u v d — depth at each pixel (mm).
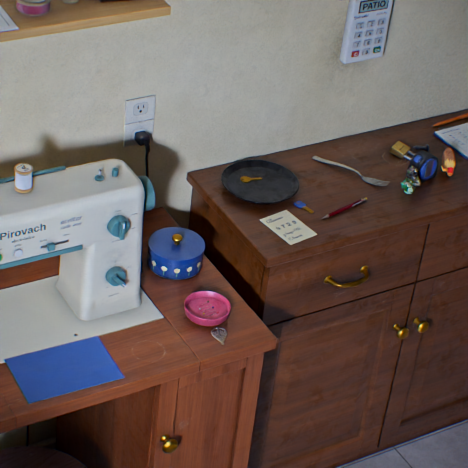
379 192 2921
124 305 2581
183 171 2910
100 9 2380
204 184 2876
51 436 3181
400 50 3044
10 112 2583
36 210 2352
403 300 3002
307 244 2729
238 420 2679
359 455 3370
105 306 2559
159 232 2723
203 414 2621
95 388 2394
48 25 2309
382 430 3266
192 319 2564
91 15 2357
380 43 2964
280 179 2909
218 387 2597
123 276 2516
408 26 3013
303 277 2774
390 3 2909
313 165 2986
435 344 3172
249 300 2810
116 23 2592
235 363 2569
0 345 2465
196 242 2707
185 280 2685
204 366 2498
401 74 3091
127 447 2719
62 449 3108
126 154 2797
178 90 2771
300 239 2740
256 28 2784
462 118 3226
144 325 2555
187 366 2473
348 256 2811
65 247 2421
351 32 2899
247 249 2764
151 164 2850
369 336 3016
